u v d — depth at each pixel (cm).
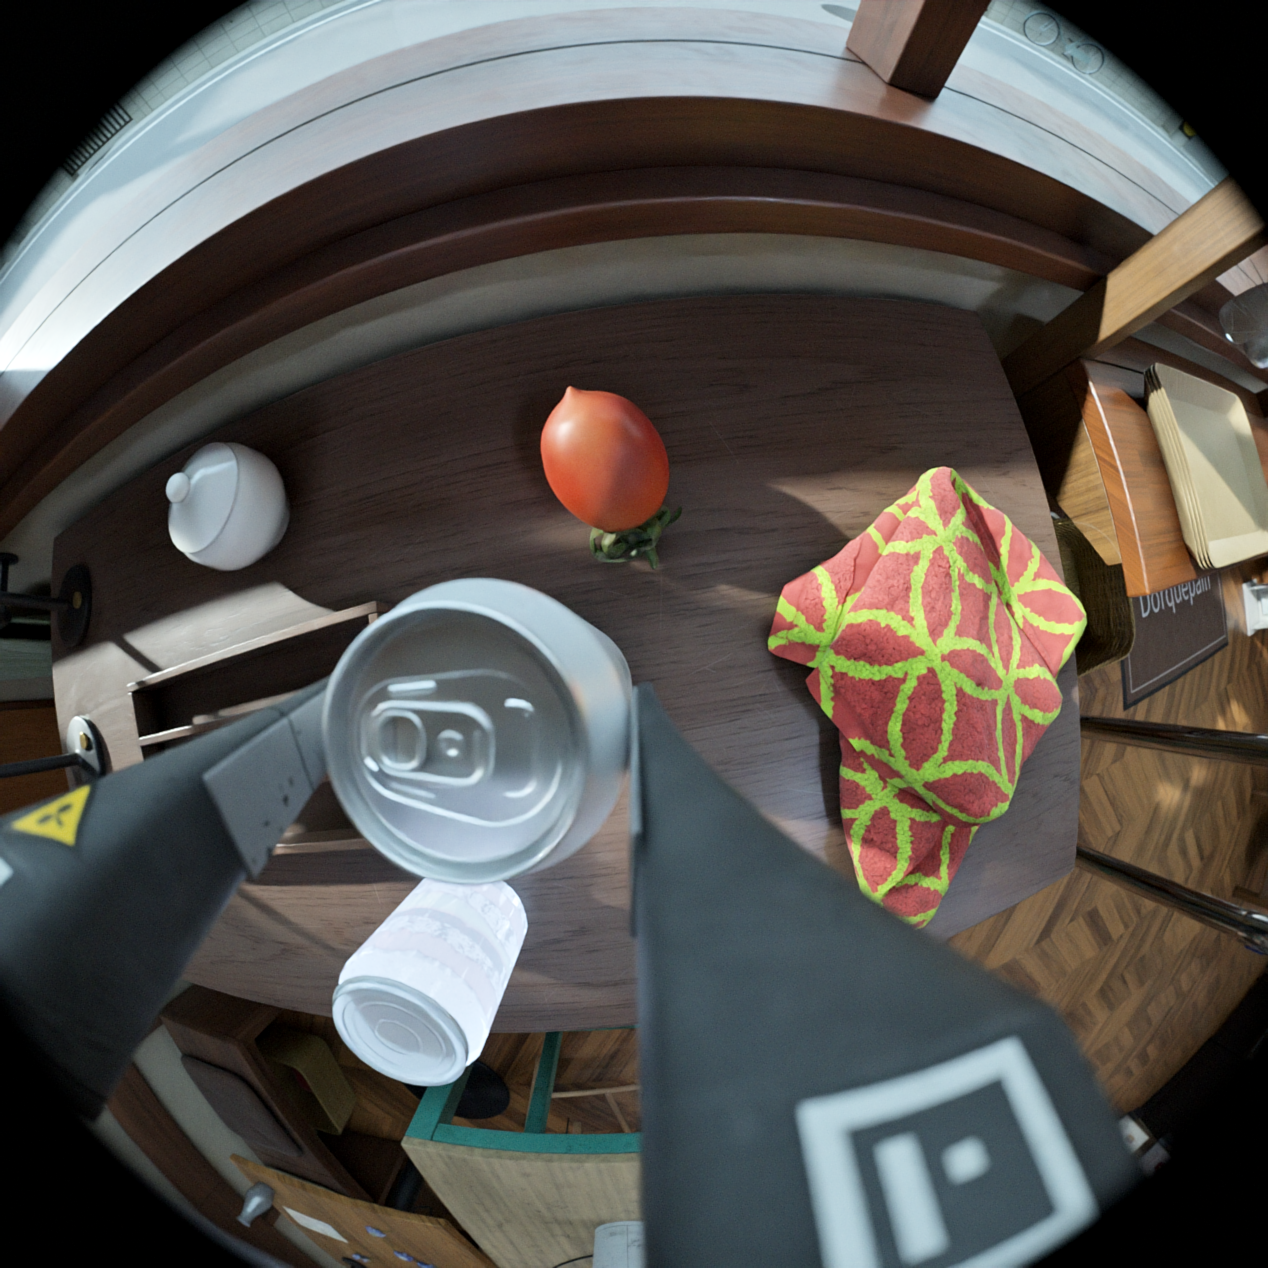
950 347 26.6
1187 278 10.3
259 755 6.9
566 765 8.5
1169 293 12.1
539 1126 62.0
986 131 12.4
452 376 25.8
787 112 12.5
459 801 8.5
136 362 15.1
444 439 25.6
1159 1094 103.7
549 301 26.1
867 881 22.1
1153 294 13.3
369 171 12.4
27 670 36.0
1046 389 26.3
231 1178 47.7
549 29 12.1
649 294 27.0
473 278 22.3
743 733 25.3
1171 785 117.0
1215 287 13.9
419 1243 37.3
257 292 15.3
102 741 24.1
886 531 24.1
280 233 13.5
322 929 24.2
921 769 20.4
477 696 8.6
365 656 8.6
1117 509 22.6
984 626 22.3
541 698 8.6
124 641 24.6
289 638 22.1
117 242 11.3
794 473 25.9
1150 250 11.8
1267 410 22.0
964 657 20.8
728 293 27.7
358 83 11.8
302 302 16.1
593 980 24.5
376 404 25.7
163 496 25.1
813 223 17.5
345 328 22.8
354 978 13.2
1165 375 19.1
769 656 25.5
